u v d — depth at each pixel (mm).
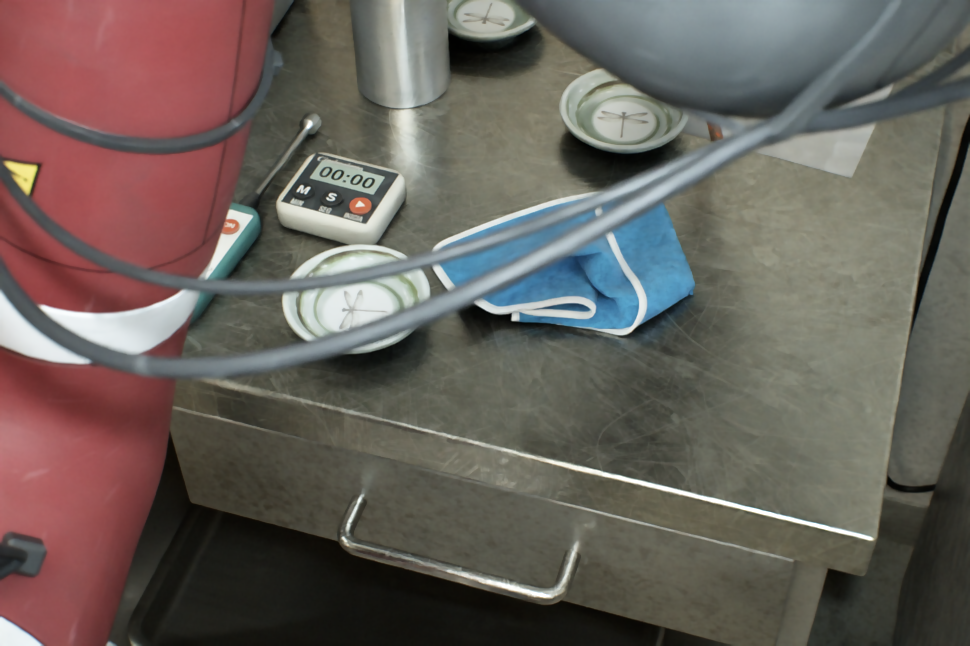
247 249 994
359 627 1500
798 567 916
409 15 1043
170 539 1582
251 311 959
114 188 465
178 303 538
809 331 937
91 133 444
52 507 549
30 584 529
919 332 1579
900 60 319
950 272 1506
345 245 1001
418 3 1039
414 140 1077
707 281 970
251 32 455
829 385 905
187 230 500
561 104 1066
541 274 961
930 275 1517
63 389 544
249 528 1589
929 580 1424
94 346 344
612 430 884
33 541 519
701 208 1020
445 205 1027
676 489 853
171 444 1673
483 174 1049
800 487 851
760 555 875
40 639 525
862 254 985
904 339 931
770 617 919
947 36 335
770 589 897
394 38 1057
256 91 490
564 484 879
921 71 1122
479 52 1151
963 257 1486
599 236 316
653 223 1000
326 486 972
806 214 1013
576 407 897
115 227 479
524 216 1013
